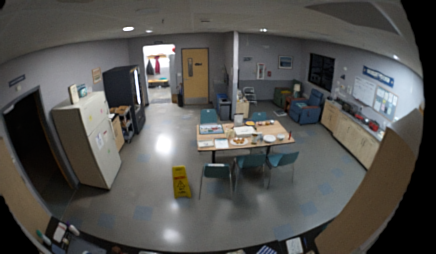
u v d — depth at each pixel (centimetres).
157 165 352.1
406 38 24.3
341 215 48.9
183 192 268.3
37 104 181.9
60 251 57.2
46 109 196.1
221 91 617.4
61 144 229.4
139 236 186.7
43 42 120.1
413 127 21.8
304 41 594.6
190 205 254.6
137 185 291.9
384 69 217.7
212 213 238.0
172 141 442.6
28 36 62.6
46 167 279.8
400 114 160.6
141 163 355.4
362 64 305.0
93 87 363.8
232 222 218.4
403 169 16.1
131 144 424.1
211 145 290.9
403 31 22.0
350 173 258.6
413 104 101.9
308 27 176.9
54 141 208.9
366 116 300.4
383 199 23.1
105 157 271.0
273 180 297.1
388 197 19.9
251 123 355.4
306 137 427.5
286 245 100.3
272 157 297.8
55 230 83.0
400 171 18.0
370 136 246.0
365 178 41.2
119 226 197.0
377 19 40.9
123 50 550.4
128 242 171.6
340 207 188.4
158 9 105.1
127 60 594.0
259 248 104.6
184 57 621.9
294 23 164.0
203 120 411.7
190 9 119.2
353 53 336.0
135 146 416.5
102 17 101.9
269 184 288.6
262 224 207.1
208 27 332.6
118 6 80.5
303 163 330.0
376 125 235.4
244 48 619.8
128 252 97.0
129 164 349.0
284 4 82.7
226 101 565.7
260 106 652.6
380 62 229.6
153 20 169.8
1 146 51.9
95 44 360.1
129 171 327.5
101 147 261.4
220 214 235.3
